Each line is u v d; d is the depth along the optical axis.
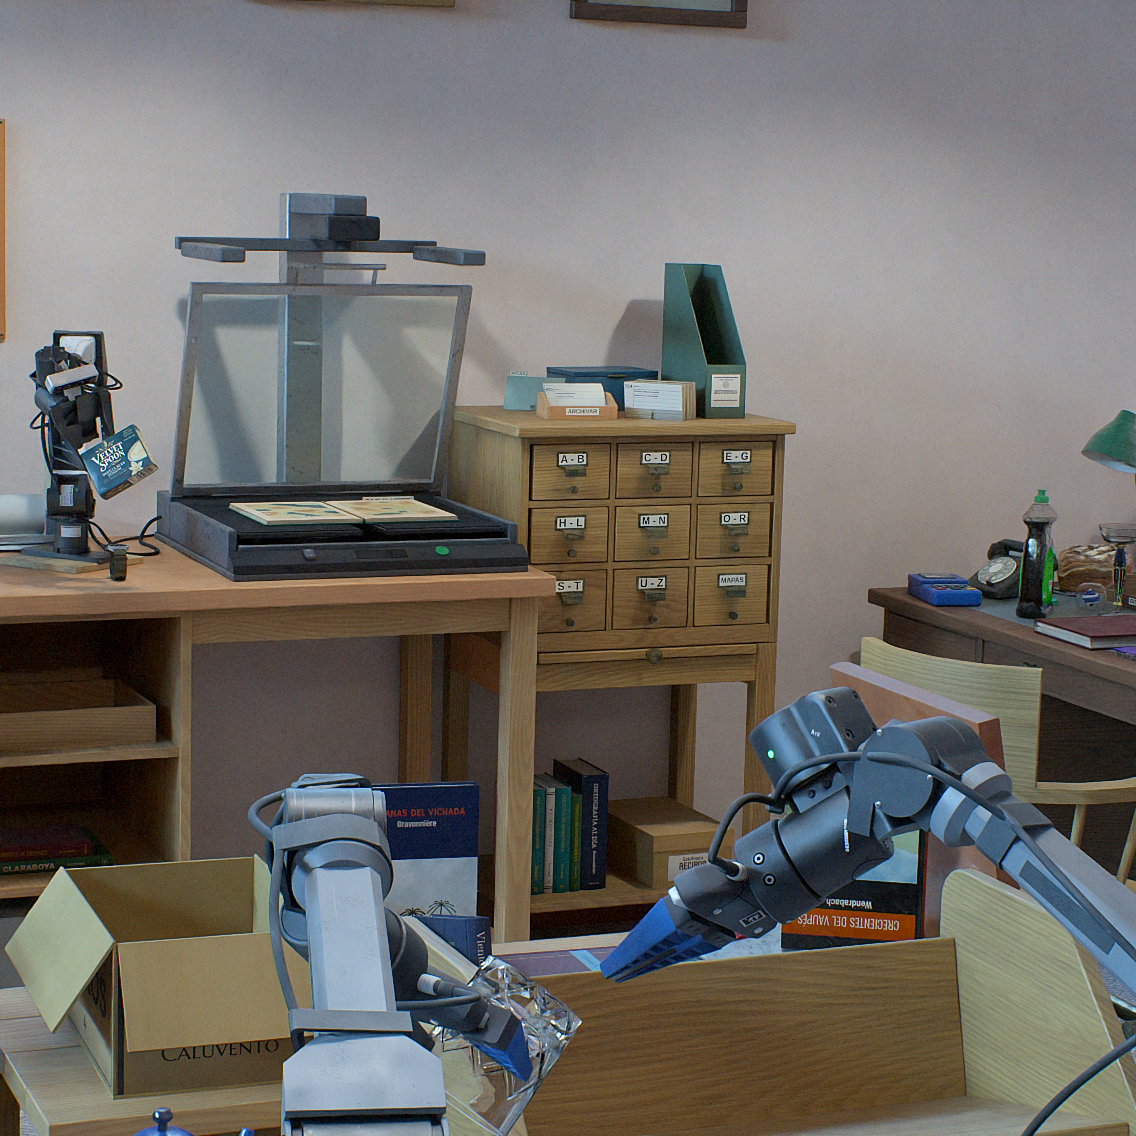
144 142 5.334
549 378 5.611
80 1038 2.836
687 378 5.594
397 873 3.051
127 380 5.390
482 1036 1.638
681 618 5.460
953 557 6.192
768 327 5.924
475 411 5.537
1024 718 4.205
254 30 5.386
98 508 5.405
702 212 5.822
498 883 5.171
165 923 2.974
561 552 5.336
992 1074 2.825
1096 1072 1.491
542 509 5.307
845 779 1.647
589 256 5.736
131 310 5.372
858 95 5.926
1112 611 5.758
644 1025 2.741
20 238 5.267
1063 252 6.187
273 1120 2.690
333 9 5.442
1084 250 6.208
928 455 6.127
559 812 5.497
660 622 5.443
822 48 5.876
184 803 4.869
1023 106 6.091
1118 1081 2.608
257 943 2.697
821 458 6.022
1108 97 6.173
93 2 5.255
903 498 6.119
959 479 6.168
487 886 5.558
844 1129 2.670
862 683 3.240
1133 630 5.335
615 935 3.302
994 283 6.129
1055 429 6.248
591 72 5.677
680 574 5.444
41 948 2.815
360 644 5.663
